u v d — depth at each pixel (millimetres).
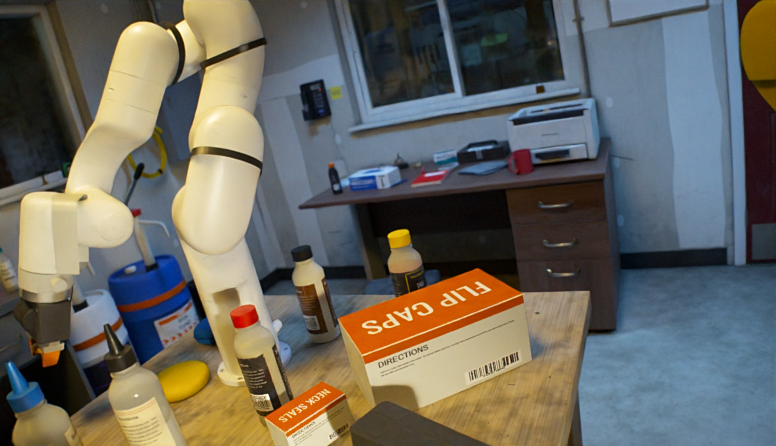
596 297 2212
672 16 2282
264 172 3662
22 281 674
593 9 2423
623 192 2669
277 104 3414
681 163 2490
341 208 3485
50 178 2508
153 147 2995
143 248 2526
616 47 2440
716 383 1766
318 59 3169
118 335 2286
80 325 2125
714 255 2563
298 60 3232
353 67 3192
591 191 2068
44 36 2533
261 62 748
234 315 639
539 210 2192
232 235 686
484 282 715
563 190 2117
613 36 2428
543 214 2190
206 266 759
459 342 641
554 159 2282
